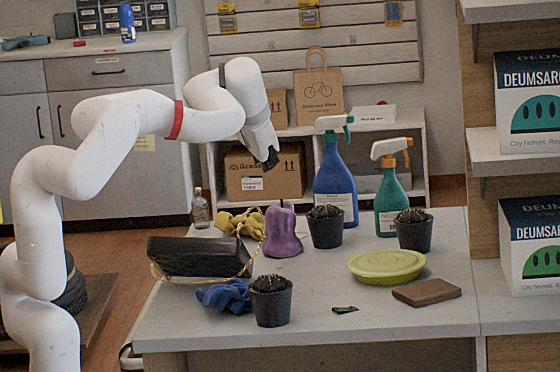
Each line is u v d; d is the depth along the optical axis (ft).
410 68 21.741
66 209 21.261
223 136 8.530
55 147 8.015
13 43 21.004
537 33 9.166
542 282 8.773
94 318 16.705
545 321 8.405
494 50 9.221
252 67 8.629
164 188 21.036
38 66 20.689
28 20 22.153
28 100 20.844
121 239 21.055
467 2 8.484
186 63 21.747
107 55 20.554
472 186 9.485
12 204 7.951
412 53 21.675
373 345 9.898
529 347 8.570
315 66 21.861
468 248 9.876
